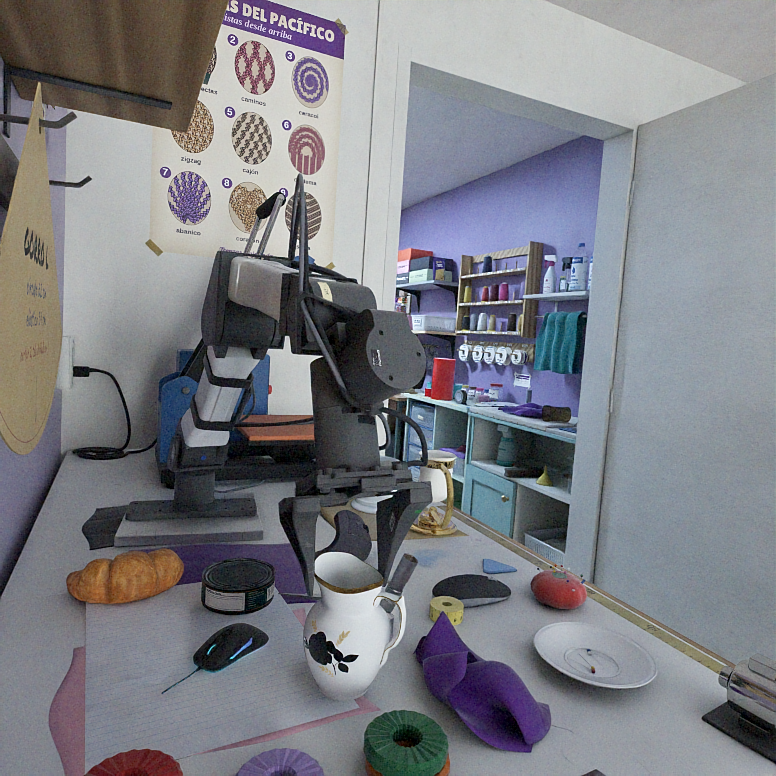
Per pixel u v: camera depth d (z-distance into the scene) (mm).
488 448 3182
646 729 486
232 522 890
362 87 1655
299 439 1181
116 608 630
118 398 1463
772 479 1647
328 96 1613
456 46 1770
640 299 2086
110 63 656
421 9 1708
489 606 696
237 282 674
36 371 492
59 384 1258
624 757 451
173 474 1102
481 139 3203
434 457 996
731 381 1766
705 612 1825
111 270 1426
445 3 1739
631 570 2093
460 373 4094
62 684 494
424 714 444
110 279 1427
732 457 1757
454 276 4201
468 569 807
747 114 1741
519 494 2781
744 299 1735
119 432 1473
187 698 486
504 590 715
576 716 497
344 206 1669
